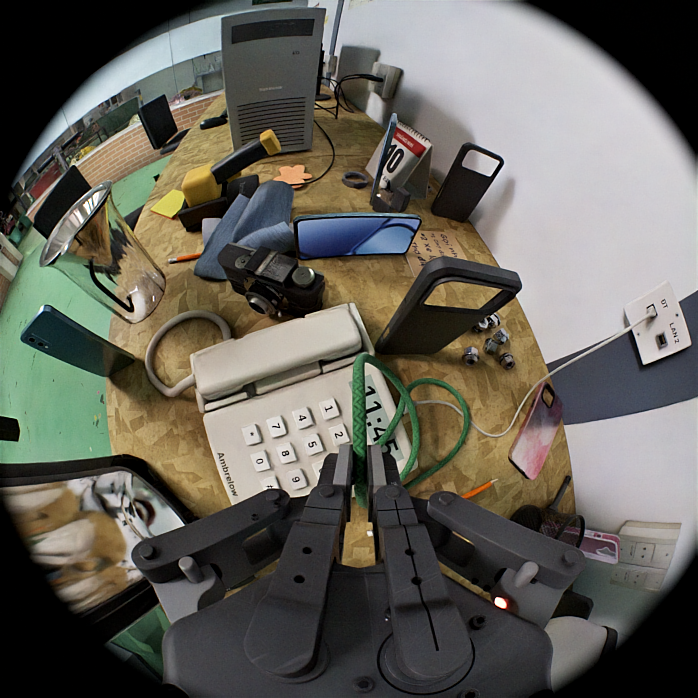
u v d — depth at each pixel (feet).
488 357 1.014
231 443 0.616
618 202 0.414
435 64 0.758
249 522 0.175
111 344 0.558
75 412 2.129
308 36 0.409
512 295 0.483
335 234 0.892
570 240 0.745
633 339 0.537
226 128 1.456
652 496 0.350
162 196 1.031
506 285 0.451
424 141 0.900
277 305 0.822
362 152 1.444
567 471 0.905
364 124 1.725
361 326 0.804
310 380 0.725
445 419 0.888
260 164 1.230
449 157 1.256
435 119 1.151
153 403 0.698
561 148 0.529
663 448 0.360
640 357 0.509
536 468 0.845
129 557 0.264
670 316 0.311
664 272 0.321
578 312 0.828
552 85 0.305
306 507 0.212
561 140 0.500
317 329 0.708
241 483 0.584
